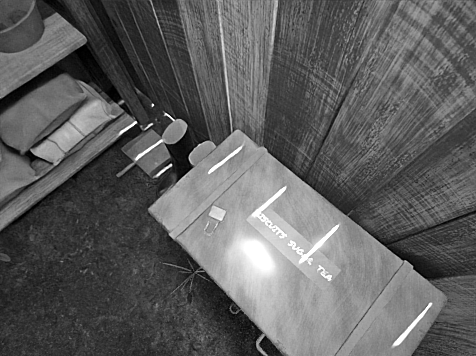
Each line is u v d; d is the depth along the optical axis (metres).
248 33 0.618
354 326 0.671
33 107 1.205
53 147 1.389
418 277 0.708
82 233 1.435
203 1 0.655
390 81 0.452
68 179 1.482
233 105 0.922
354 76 0.514
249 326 1.250
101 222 1.454
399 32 0.390
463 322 0.836
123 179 1.544
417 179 0.560
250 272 0.724
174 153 1.287
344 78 0.514
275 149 0.927
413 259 0.788
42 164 1.492
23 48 1.072
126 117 1.592
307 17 0.480
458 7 0.324
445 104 0.414
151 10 0.872
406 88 0.441
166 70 1.143
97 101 1.449
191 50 0.866
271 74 0.661
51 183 1.449
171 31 0.874
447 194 0.532
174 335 1.246
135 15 0.985
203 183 0.823
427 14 0.351
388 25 0.394
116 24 1.189
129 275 1.349
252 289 0.709
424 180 0.549
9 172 1.316
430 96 0.422
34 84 1.221
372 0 0.386
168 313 1.281
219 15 0.652
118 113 1.604
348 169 0.707
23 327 1.277
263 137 0.936
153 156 1.588
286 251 0.741
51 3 1.221
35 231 1.447
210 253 0.746
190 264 1.319
